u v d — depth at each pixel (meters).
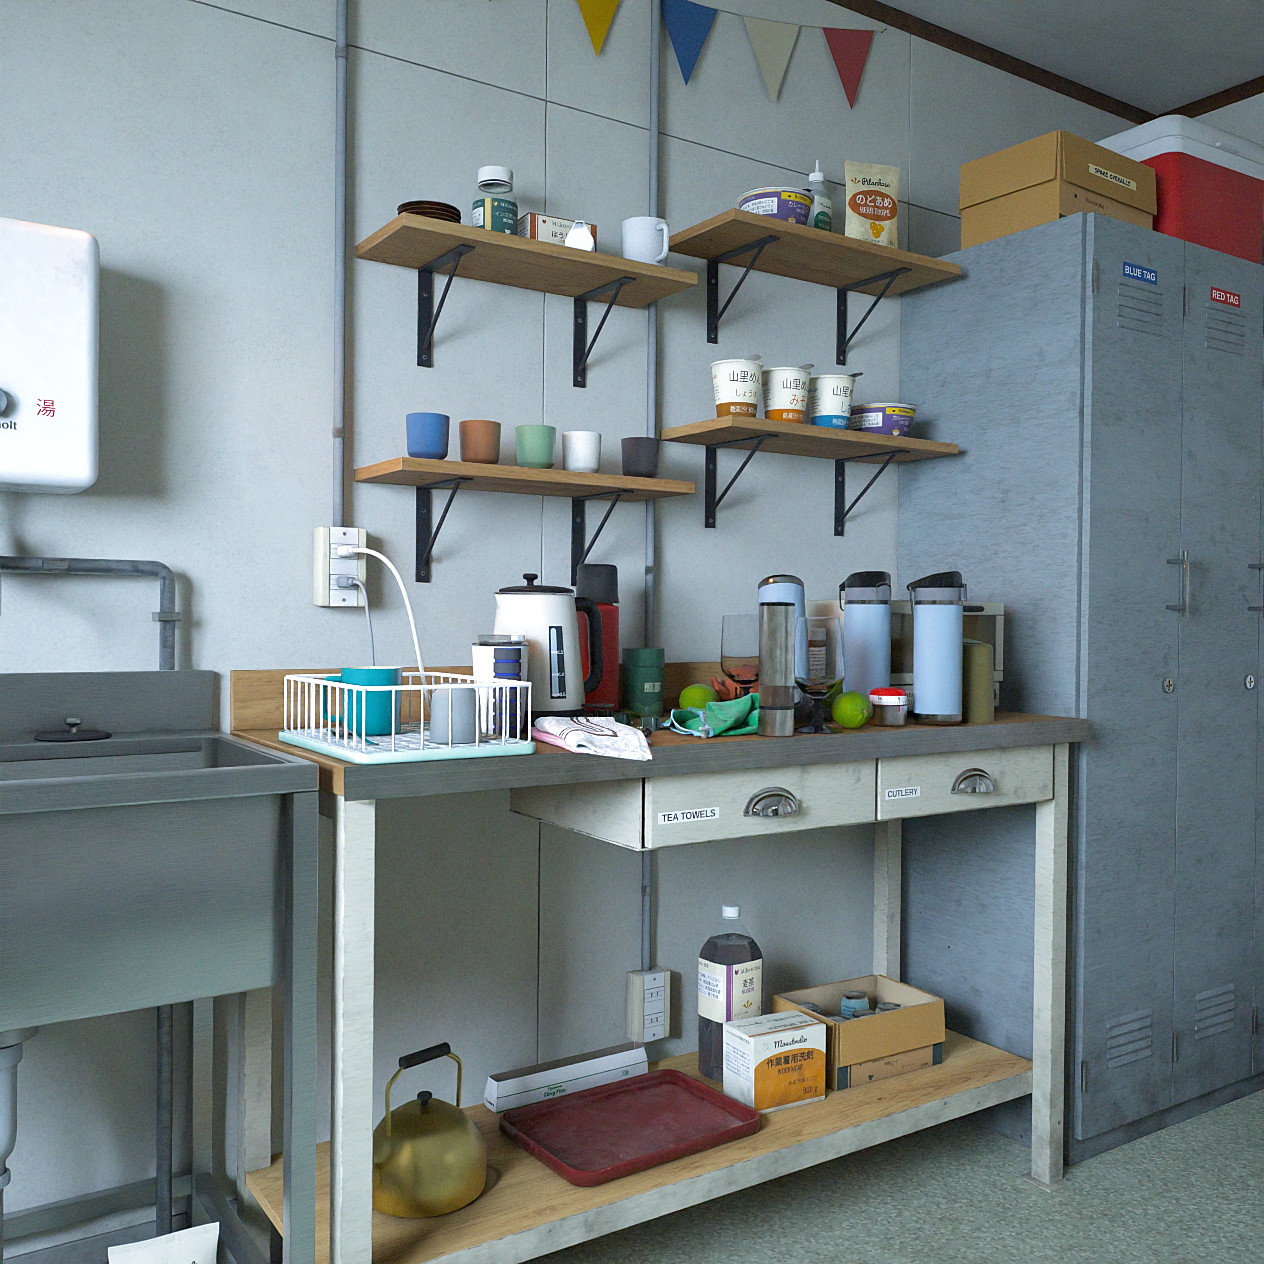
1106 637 2.248
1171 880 2.378
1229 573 2.478
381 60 1.942
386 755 1.402
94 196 1.706
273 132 1.846
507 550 2.083
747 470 2.378
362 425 1.933
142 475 1.747
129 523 1.738
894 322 2.601
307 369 1.881
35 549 1.670
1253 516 2.526
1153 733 2.337
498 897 2.083
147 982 1.309
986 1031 2.399
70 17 1.685
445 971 2.028
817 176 2.390
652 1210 1.713
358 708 1.583
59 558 1.653
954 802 1.988
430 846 2.010
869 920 2.584
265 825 1.378
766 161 2.394
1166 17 2.609
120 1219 1.745
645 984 2.202
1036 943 2.178
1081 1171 2.219
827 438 2.209
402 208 1.851
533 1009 2.125
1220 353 2.448
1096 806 2.239
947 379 2.488
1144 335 2.302
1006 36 2.702
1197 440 2.406
